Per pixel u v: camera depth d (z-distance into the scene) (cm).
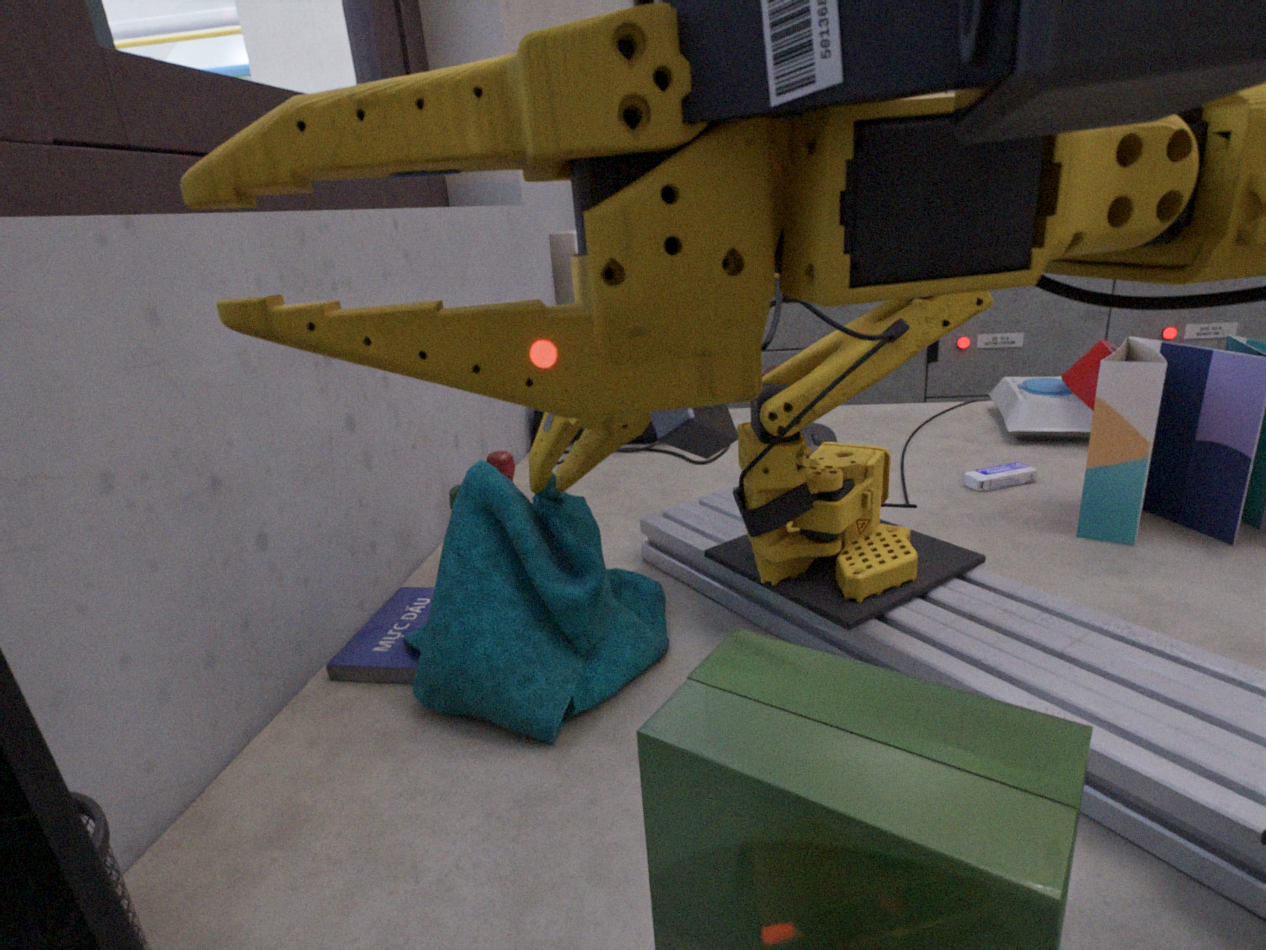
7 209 42.6
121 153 49.9
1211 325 177.5
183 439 41.5
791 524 54.2
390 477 63.5
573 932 32.0
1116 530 61.2
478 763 42.3
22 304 32.9
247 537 46.4
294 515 50.9
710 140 12.3
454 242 76.8
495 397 14.4
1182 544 60.6
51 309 34.2
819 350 46.3
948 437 90.3
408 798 40.2
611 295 12.8
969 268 12.4
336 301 14.6
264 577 47.9
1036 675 39.6
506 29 92.6
